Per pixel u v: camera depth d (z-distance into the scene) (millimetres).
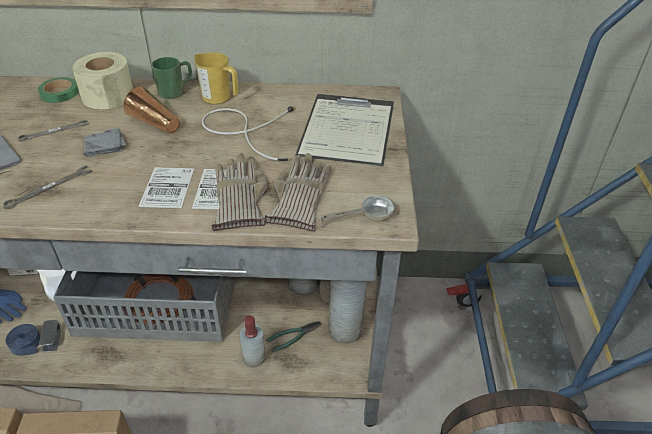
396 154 1516
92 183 1405
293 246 1304
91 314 1813
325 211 1344
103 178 1420
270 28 1701
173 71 1650
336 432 1894
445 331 2204
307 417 1931
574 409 1197
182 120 1618
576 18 1654
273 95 1727
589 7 1631
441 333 2197
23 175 1423
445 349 2143
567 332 2210
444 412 1954
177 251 1354
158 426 1897
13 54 1778
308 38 1719
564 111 1861
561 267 2347
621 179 1860
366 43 1725
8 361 1813
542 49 1721
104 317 1815
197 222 1308
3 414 1581
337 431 1896
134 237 1299
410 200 1379
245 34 1716
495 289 2027
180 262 1379
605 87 1799
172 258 1371
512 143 1950
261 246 1308
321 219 1297
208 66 1688
